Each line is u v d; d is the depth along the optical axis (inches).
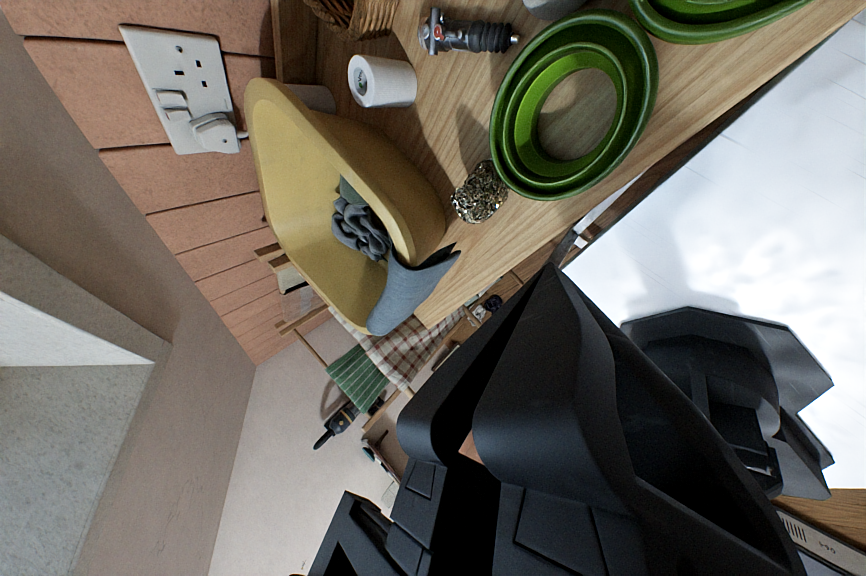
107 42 10.65
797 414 13.62
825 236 10.11
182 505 28.55
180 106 13.33
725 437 11.26
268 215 18.24
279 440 54.08
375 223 19.99
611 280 15.44
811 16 6.10
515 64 7.69
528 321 2.32
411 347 22.99
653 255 13.56
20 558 13.39
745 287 12.18
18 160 9.62
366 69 10.41
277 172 15.70
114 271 14.78
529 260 51.47
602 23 6.33
